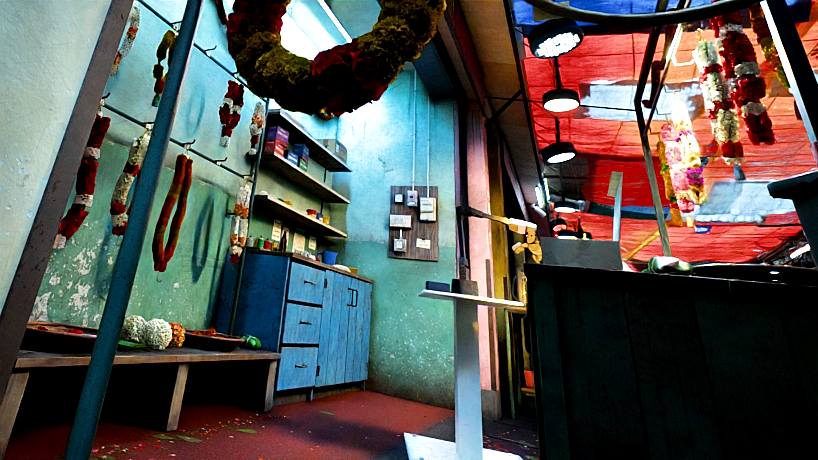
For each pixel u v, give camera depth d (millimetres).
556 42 2736
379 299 3939
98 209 2235
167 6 2788
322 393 3111
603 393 1206
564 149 4322
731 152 2011
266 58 612
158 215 2567
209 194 2961
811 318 1095
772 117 4265
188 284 2719
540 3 463
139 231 545
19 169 511
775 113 4222
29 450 1460
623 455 1142
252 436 1971
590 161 5891
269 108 3703
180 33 658
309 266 3280
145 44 2603
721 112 2049
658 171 5824
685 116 2708
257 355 2396
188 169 2459
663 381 1164
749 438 1062
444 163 4173
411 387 3561
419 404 3401
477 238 3788
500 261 4687
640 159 5553
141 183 567
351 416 2652
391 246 4068
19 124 516
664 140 3076
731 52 1825
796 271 1205
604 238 9824
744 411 1082
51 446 1521
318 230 4082
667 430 1126
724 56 1932
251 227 3330
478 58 4020
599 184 6746
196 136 2905
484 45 3789
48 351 1537
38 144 533
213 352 2179
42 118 540
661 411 1144
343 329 3380
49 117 548
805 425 1033
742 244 8809
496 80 4277
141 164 2209
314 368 2947
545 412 1230
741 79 1855
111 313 506
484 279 3641
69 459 453
